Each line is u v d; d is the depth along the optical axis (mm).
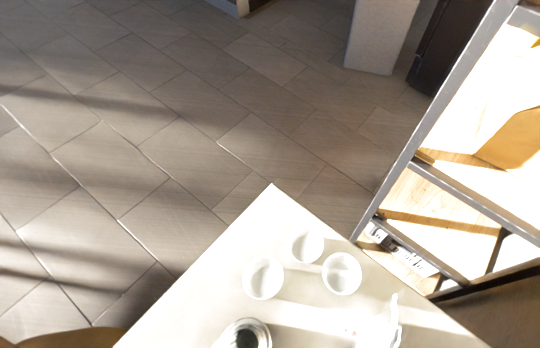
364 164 1699
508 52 862
